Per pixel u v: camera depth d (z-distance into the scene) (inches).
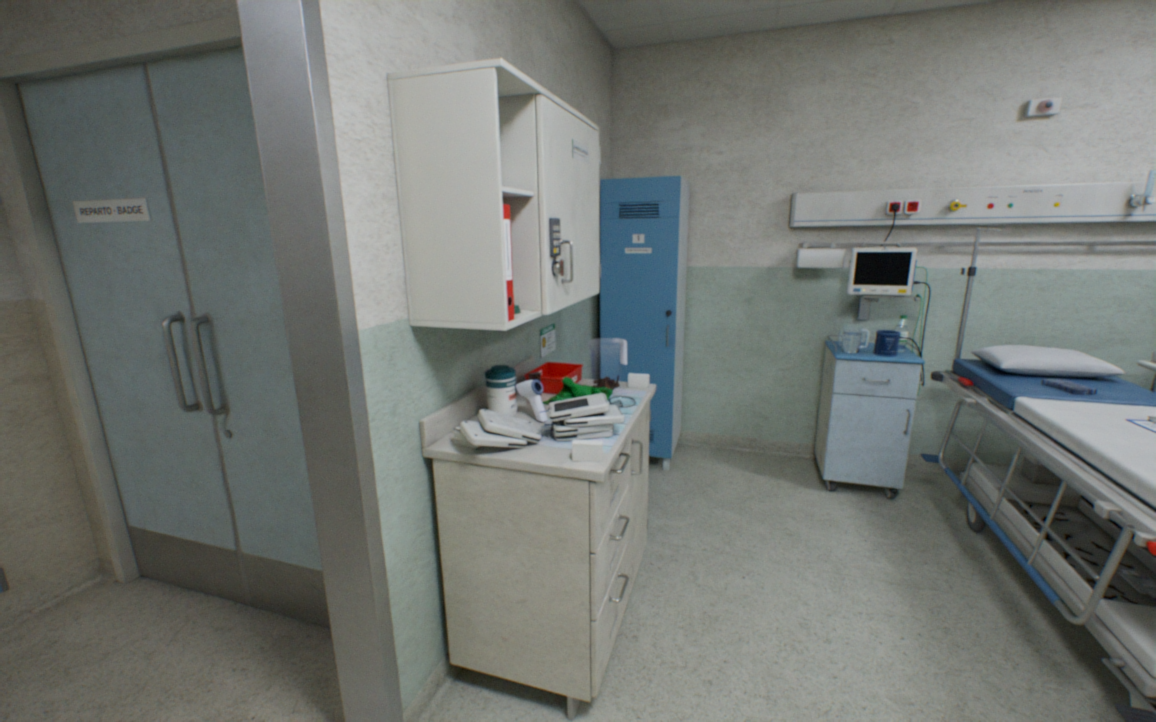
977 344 120.99
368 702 59.35
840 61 116.56
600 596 61.28
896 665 72.51
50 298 79.65
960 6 107.67
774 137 124.16
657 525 107.87
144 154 69.69
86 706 67.79
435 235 54.54
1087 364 94.53
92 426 85.56
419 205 54.30
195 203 68.88
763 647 75.94
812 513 111.66
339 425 50.82
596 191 80.44
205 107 64.68
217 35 59.01
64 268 80.39
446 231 54.02
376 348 53.21
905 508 113.17
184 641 78.50
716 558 96.74
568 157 67.24
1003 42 107.09
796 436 138.95
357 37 48.05
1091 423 74.40
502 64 48.34
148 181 70.61
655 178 115.55
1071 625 79.36
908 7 108.10
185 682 71.26
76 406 84.05
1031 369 96.86
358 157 49.12
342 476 52.30
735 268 133.87
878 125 117.12
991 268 116.72
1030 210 109.47
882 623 80.26
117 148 70.99
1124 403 83.62
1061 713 65.04
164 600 87.45
